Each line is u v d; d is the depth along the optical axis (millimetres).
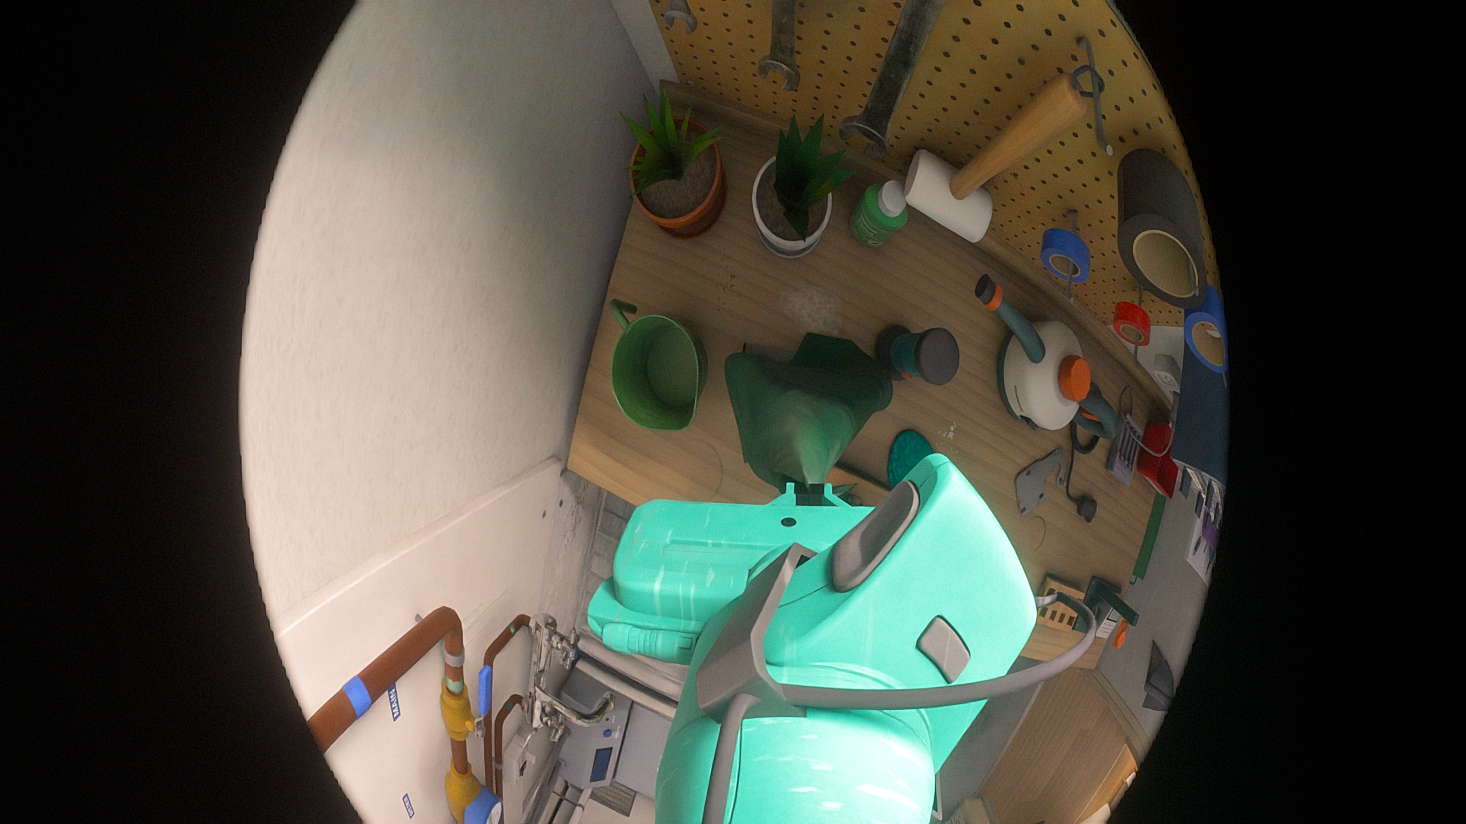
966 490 106
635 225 645
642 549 208
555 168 444
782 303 637
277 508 141
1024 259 548
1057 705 1534
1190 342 213
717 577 187
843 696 87
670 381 657
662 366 656
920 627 105
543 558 696
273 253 105
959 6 210
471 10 217
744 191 627
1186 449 295
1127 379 584
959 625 105
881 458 644
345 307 205
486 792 381
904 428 637
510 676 633
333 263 180
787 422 367
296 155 99
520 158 373
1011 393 573
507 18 263
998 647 107
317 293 170
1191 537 413
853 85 384
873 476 647
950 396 626
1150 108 121
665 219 534
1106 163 231
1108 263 358
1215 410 215
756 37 371
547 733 992
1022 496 622
